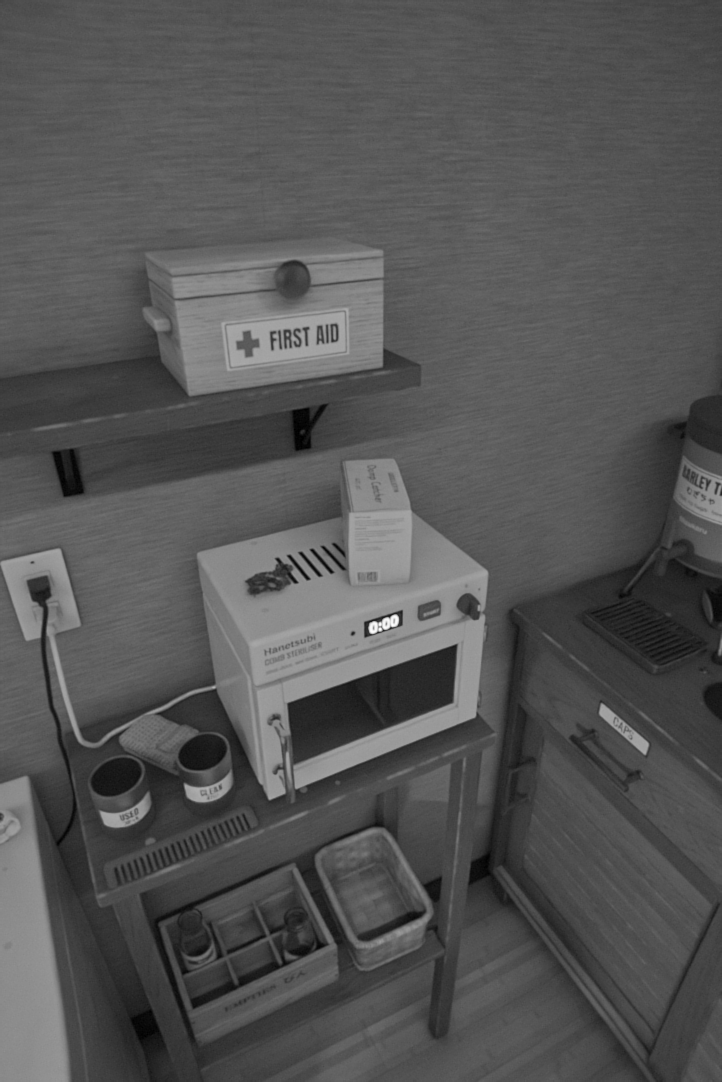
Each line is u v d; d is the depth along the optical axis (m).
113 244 0.724
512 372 1.036
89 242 0.713
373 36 0.738
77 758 0.921
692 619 1.217
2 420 0.614
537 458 1.141
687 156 0.996
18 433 0.589
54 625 0.846
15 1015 0.656
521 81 0.834
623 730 1.085
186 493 0.890
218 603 0.820
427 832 1.512
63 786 1.018
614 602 1.230
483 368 1.009
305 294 0.659
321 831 1.343
